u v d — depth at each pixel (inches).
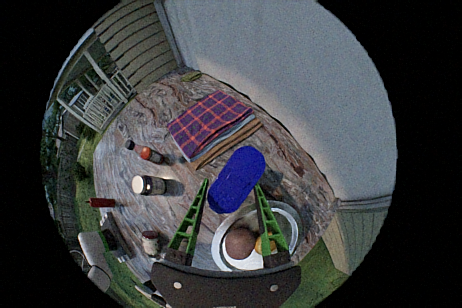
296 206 11.55
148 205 13.68
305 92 8.41
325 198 10.74
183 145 14.69
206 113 16.54
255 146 15.19
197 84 21.43
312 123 9.94
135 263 8.84
